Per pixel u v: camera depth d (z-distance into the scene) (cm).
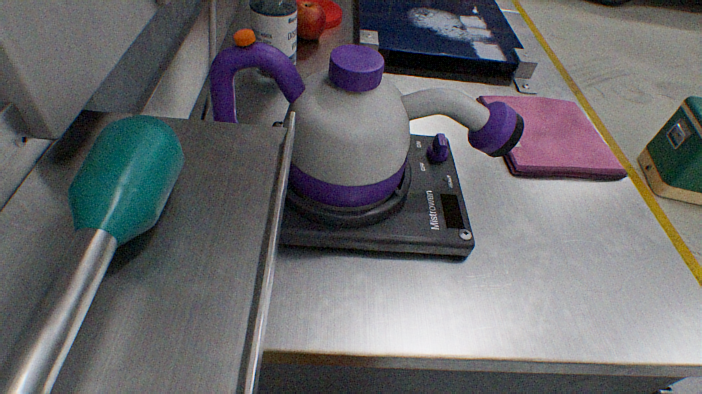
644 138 235.0
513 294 45.5
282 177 25.1
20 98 22.9
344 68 37.8
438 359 39.7
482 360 40.1
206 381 18.0
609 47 317.9
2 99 22.9
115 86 39.6
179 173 24.4
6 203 23.2
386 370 43.3
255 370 17.2
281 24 61.9
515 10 103.9
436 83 74.3
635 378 46.2
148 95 45.7
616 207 57.4
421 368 41.5
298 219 45.4
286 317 40.4
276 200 23.7
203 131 29.3
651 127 244.3
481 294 45.0
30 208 23.0
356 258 46.2
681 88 285.3
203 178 26.2
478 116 43.3
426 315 42.4
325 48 78.1
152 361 18.3
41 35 22.9
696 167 183.6
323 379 45.4
